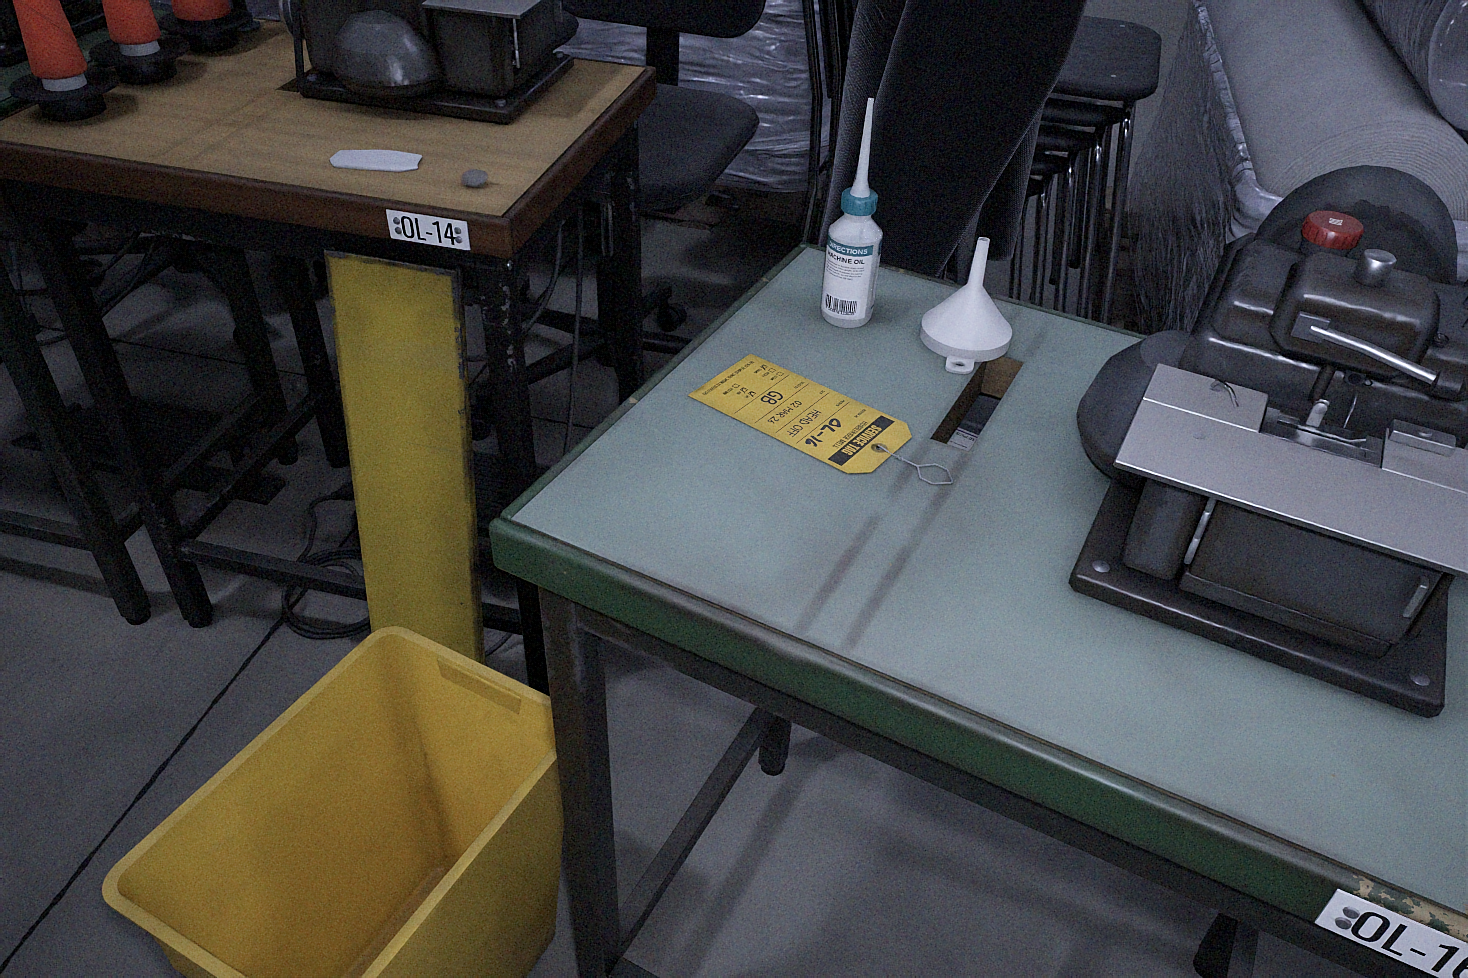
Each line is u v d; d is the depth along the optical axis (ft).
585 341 6.737
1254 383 2.116
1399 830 1.820
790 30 7.903
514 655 5.327
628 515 2.367
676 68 6.596
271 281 8.054
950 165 4.521
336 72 3.990
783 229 9.035
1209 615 2.113
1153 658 2.100
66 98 3.816
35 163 3.753
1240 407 2.064
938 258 4.782
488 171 3.726
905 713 2.019
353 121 4.024
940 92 4.364
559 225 4.053
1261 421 2.036
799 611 2.162
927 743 2.037
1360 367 1.866
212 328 7.524
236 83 4.278
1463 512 1.844
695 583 2.212
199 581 5.275
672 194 5.411
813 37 6.159
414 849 4.249
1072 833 2.086
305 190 3.559
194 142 3.822
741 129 6.008
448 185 3.628
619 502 2.399
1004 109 4.323
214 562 5.037
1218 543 2.024
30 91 3.871
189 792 4.661
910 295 3.168
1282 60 5.772
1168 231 7.268
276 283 8.034
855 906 4.369
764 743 4.723
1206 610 2.123
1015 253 6.406
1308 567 1.963
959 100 4.375
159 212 3.839
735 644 2.148
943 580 2.246
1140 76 5.964
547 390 7.095
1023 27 4.129
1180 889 2.029
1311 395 1.982
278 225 3.745
